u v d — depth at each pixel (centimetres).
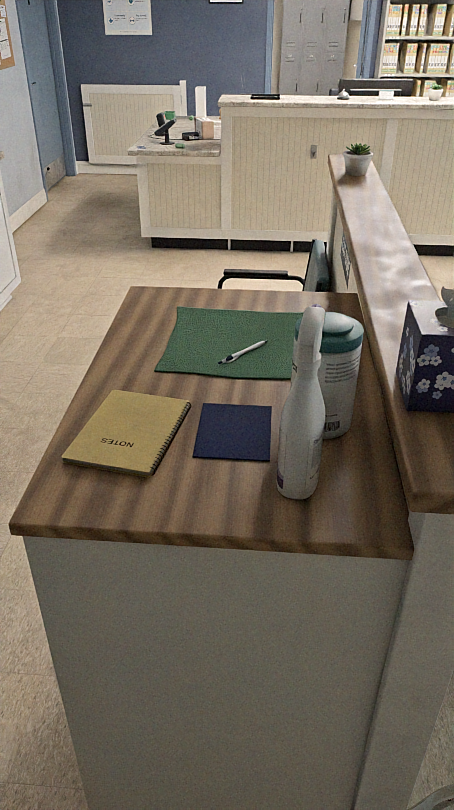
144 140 466.5
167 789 130.1
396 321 116.2
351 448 104.0
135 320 143.9
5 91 502.9
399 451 86.1
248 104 417.2
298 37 889.2
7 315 394.0
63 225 542.1
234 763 122.1
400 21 577.3
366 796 120.9
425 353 86.3
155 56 624.8
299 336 81.2
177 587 95.4
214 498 93.9
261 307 149.6
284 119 432.3
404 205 457.0
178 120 535.8
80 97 651.3
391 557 86.7
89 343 363.0
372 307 121.2
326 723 112.0
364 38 621.1
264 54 615.8
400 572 89.6
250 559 90.7
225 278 274.4
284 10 907.9
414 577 87.1
